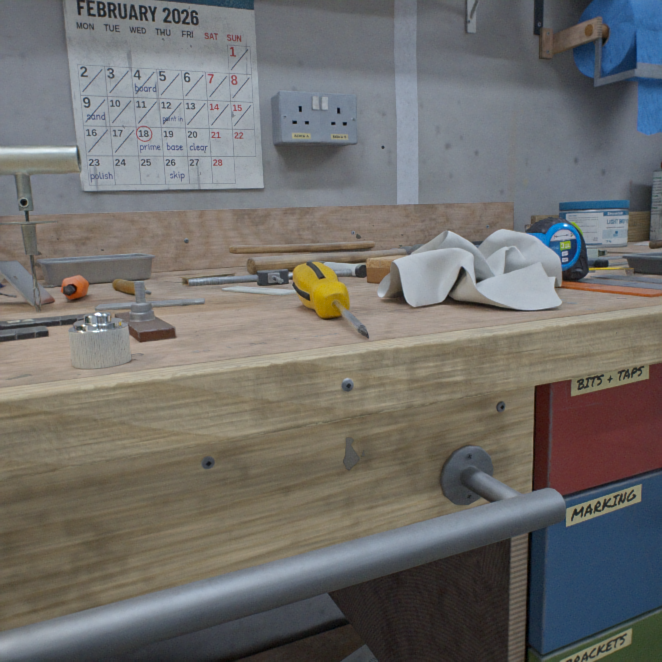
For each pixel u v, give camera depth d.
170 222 1.007
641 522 0.528
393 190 1.188
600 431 0.490
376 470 0.400
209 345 0.385
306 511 0.384
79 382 0.304
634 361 0.453
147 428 0.313
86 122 0.947
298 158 1.100
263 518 0.372
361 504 0.400
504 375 0.404
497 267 0.589
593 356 0.435
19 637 0.258
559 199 1.360
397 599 0.690
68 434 0.298
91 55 0.936
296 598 0.303
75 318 0.488
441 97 1.200
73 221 0.947
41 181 0.938
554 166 1.340
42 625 0.264
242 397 0.332
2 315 0.559
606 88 1.368
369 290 0.648
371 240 1.162
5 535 0.313
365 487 0.399
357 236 1.149
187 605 0.282
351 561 0.315
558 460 0.475
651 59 1.149
